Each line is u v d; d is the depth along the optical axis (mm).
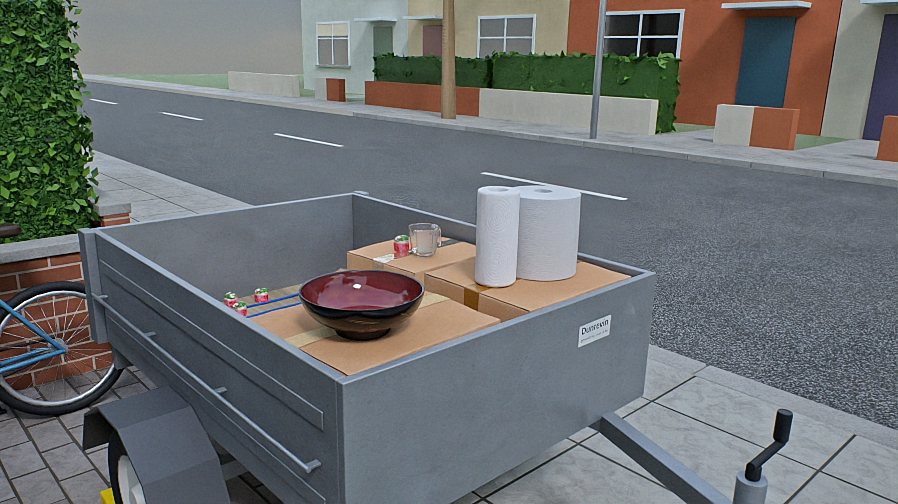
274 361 1273
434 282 1704
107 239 1914
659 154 10119
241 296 2391
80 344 2717
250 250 2377
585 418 1643
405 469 1251
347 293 1420
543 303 1529
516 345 1398
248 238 2362
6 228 2223
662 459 1508
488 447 1407
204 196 6157
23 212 2626
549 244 1647
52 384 2658
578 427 1630
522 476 2145
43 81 2562
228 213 2293
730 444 2347
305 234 2515
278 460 1327
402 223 2421
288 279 2507
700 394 2698
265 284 2446
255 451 1398
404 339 1313
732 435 2404
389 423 1198
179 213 5491
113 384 2534
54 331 2642
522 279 1682
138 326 1834
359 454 1165
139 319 1818
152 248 2145
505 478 2129
